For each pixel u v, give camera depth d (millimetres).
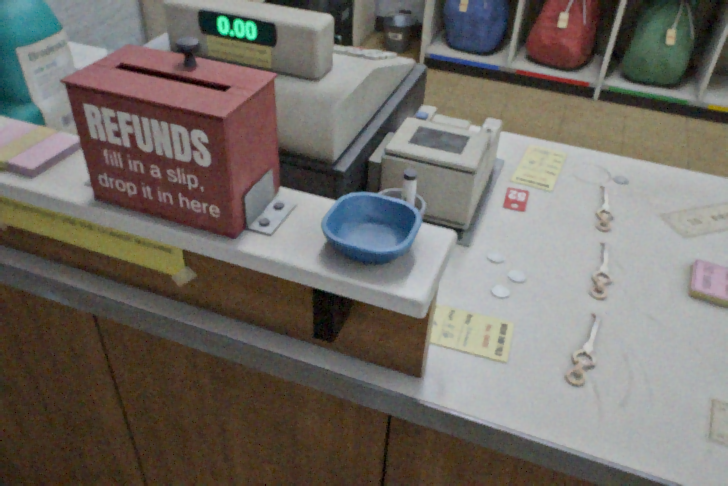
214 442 980
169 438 1026
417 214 626
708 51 3365
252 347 754
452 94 3481
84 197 677
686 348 780
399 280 593
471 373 735
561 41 3411
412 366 716
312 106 822
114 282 831
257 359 763
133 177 632
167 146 591
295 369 747
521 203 1012
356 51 1035
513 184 1059
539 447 671
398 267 608
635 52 3318
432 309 664
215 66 628
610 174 1098
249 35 865
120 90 577
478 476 788
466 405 698
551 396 713
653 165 1128
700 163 2997
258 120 612
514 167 1103
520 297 840
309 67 860
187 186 612
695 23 3247
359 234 641
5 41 930
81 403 1067
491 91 3533
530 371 741
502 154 1137
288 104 834
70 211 680
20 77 964
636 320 815
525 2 3503
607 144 3106
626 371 747
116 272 817
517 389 719
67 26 2430
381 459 843
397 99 1032
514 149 1153
